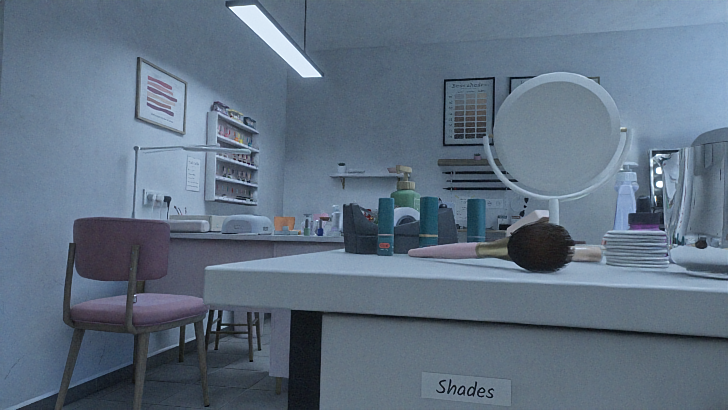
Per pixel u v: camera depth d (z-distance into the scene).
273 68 4.473
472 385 0.354
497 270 0.411
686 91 4.056
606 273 0.409
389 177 4.492
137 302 2.060
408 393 0.363
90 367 2.367
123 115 2.563
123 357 2.585
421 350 0.363
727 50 4.014
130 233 1.890
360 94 4.632
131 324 1.859
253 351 3.210
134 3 2.647
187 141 3.131
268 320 4.296
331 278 0.364
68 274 1.968
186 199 3.125
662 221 3.605
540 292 0.333
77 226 1.979
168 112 2.923
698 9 3.800
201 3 3.289
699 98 4.033
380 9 3.850
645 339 0.333
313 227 2.707
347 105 4.652
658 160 0.448
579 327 0.352
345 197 4.603
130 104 2.614
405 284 0.353
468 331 0.357
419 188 4.462
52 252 2.146
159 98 2.839
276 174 4.558
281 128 4.670
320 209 4.647
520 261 0.405
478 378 0.353
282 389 2.465
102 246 1.903
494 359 0.352
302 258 0.517
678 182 0.422
